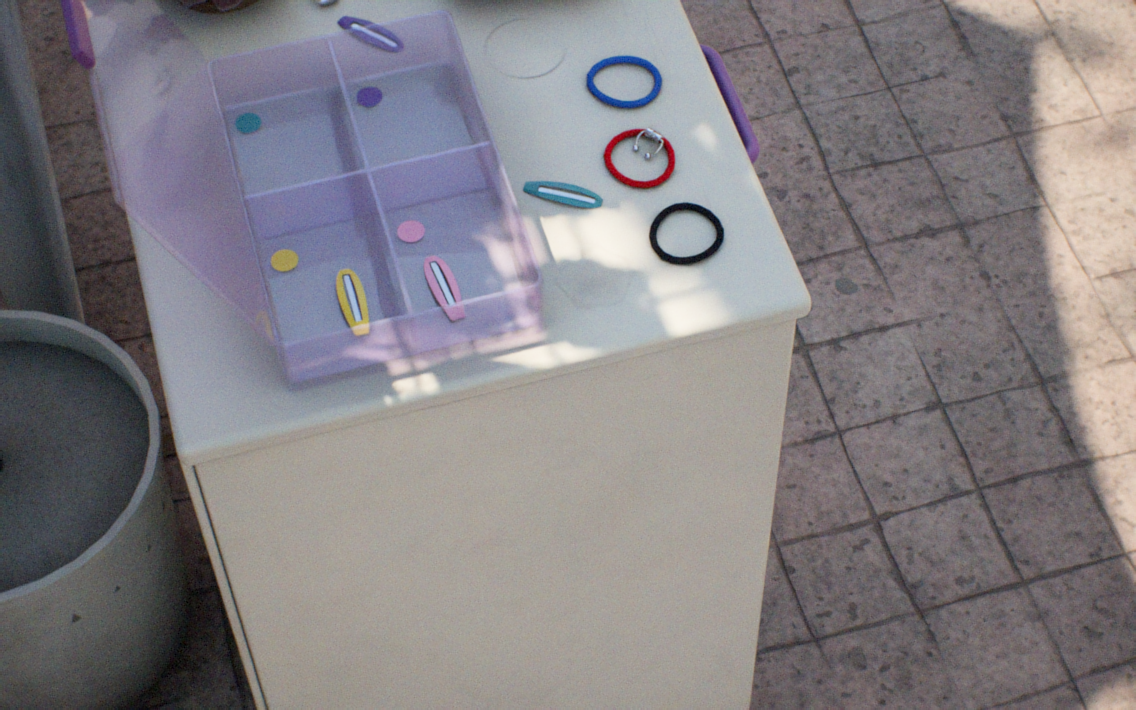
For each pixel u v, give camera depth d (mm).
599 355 1168
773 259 1200
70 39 1034
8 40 1809
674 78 1283
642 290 1189
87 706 1876
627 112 1268
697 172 1239
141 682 1909
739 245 1207
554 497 1287
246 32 1313
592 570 1374
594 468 1273
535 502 1285
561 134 1259
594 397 1210
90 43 1044
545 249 1208
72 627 1755
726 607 1470
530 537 1318
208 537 1215
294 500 1209
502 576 1347
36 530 1737
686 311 1180
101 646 1808
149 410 1770
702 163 1243
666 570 1402
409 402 1153
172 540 1863
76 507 1750
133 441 1790
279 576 1271
